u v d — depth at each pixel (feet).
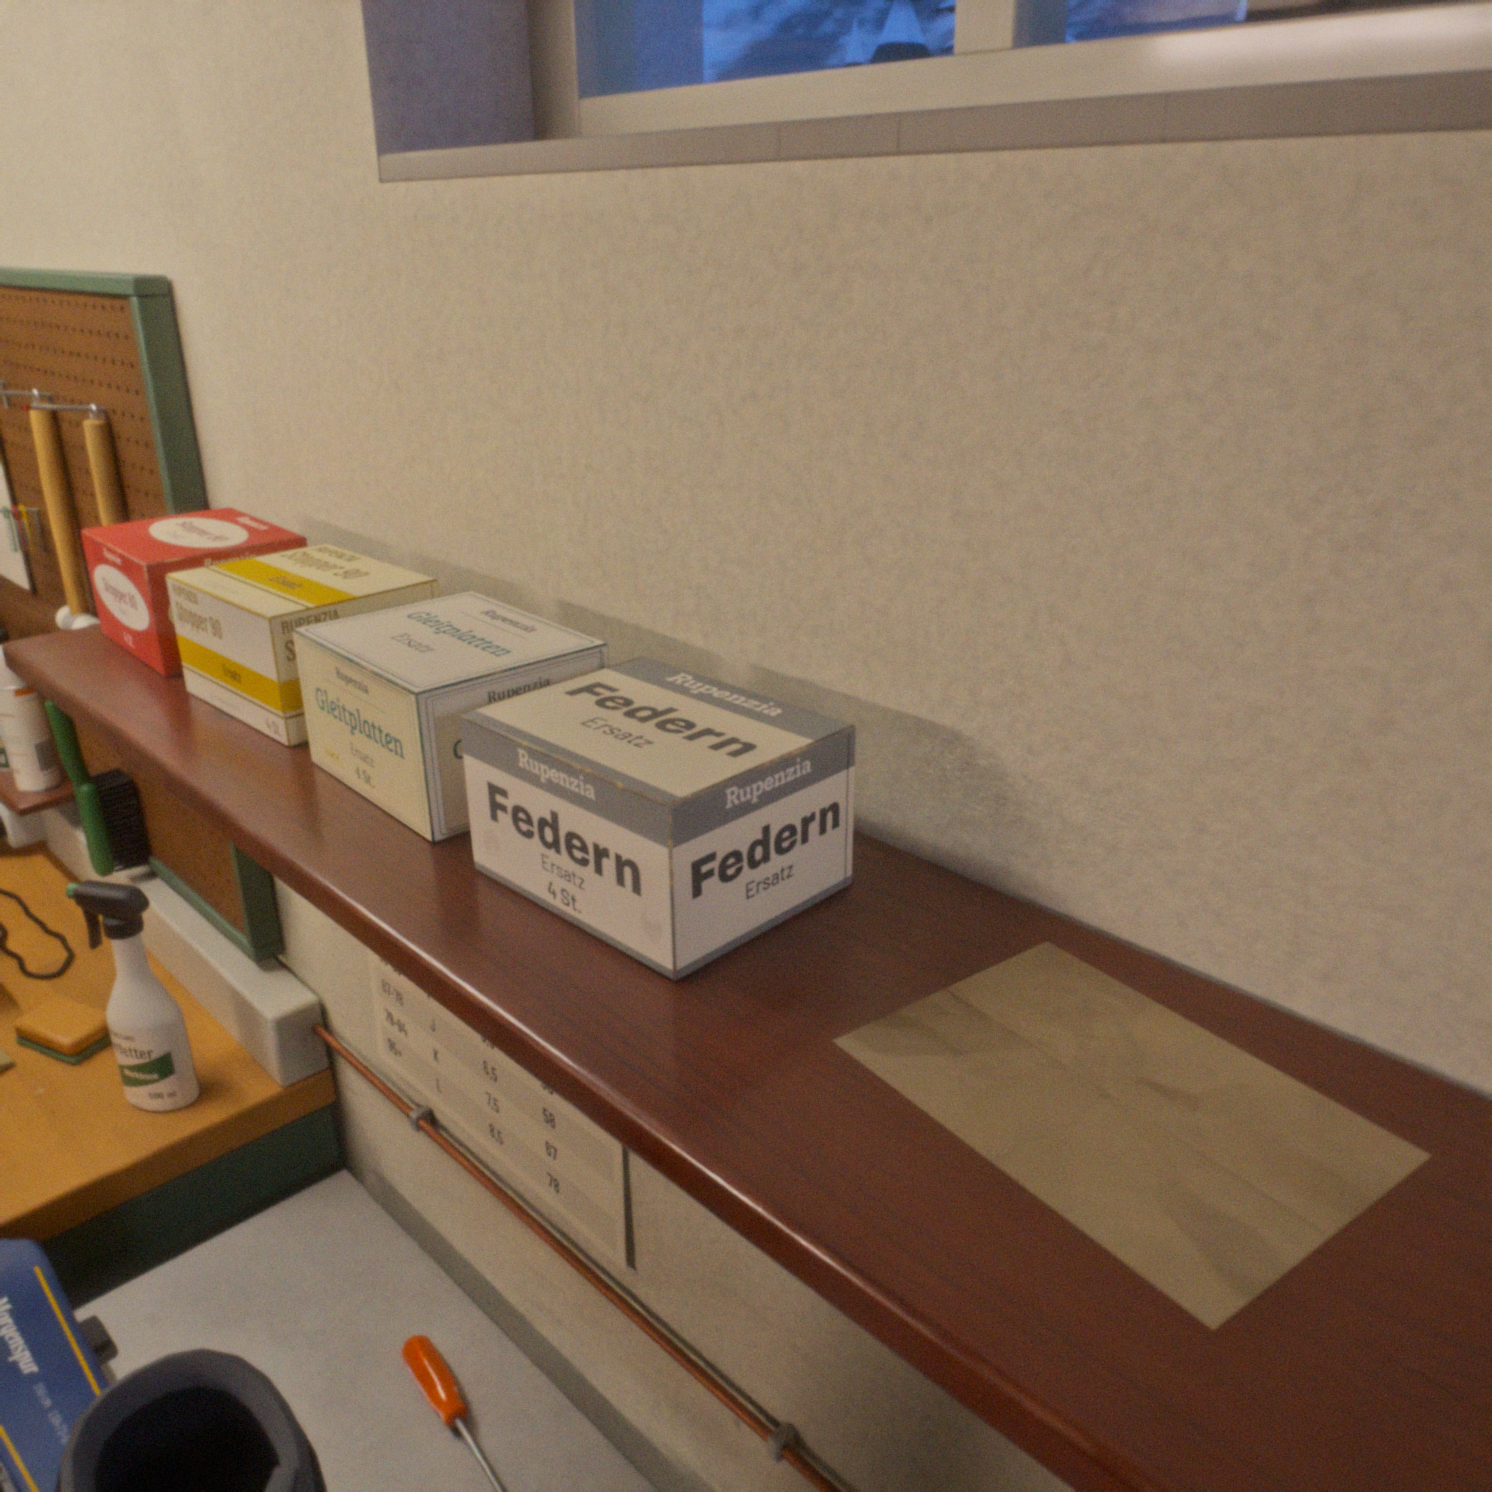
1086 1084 1.561
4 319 4.740
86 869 5.754
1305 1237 1.322
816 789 1.899
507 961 1.831
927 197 1.782
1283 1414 1.126
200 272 3.594
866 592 2.075
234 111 3.187
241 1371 1.966
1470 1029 1.547
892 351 1.902
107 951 5.356
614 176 2.237
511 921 1.936
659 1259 3.225
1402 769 1.521
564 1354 3.834
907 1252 1.309
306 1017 4.474
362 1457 3.468
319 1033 4.467
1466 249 1.321
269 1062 4.513
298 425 3.406
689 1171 1.458
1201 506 1.615
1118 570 1.727
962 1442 2.518
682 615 2.438
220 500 3.942
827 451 2.052
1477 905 1.500
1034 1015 1.698
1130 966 1.810
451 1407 3.522
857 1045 1.639
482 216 2.551
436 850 2.157
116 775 5.136
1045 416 1.743
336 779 2.434
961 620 1.948
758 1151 1.454
